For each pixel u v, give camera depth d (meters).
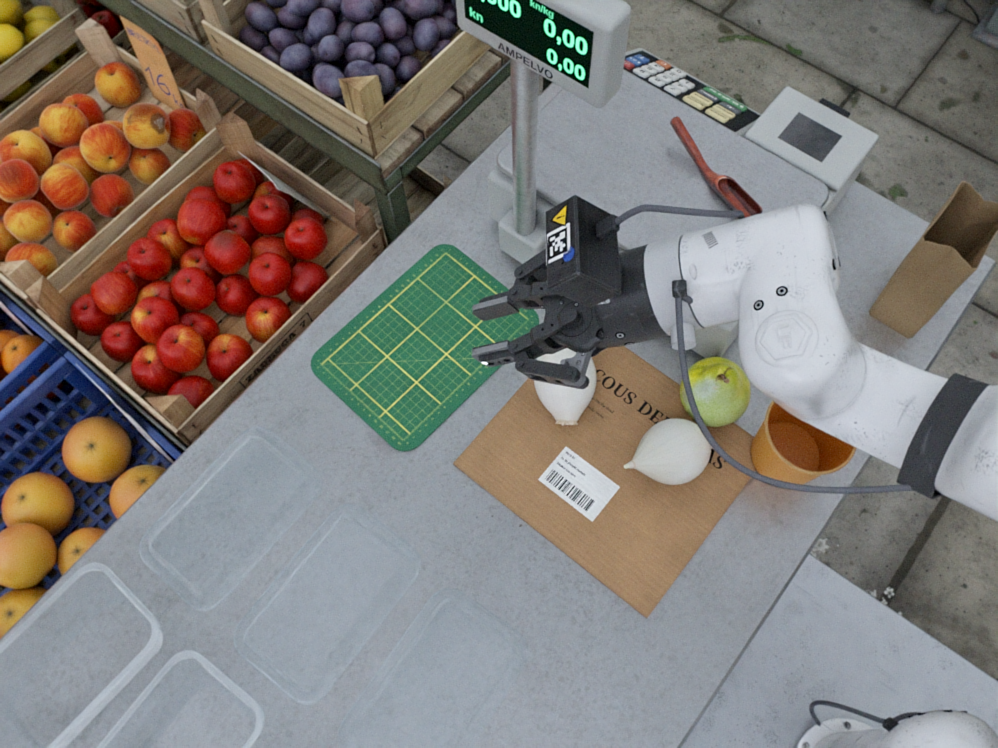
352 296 1.064
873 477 1.816
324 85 1.050
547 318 0.718
